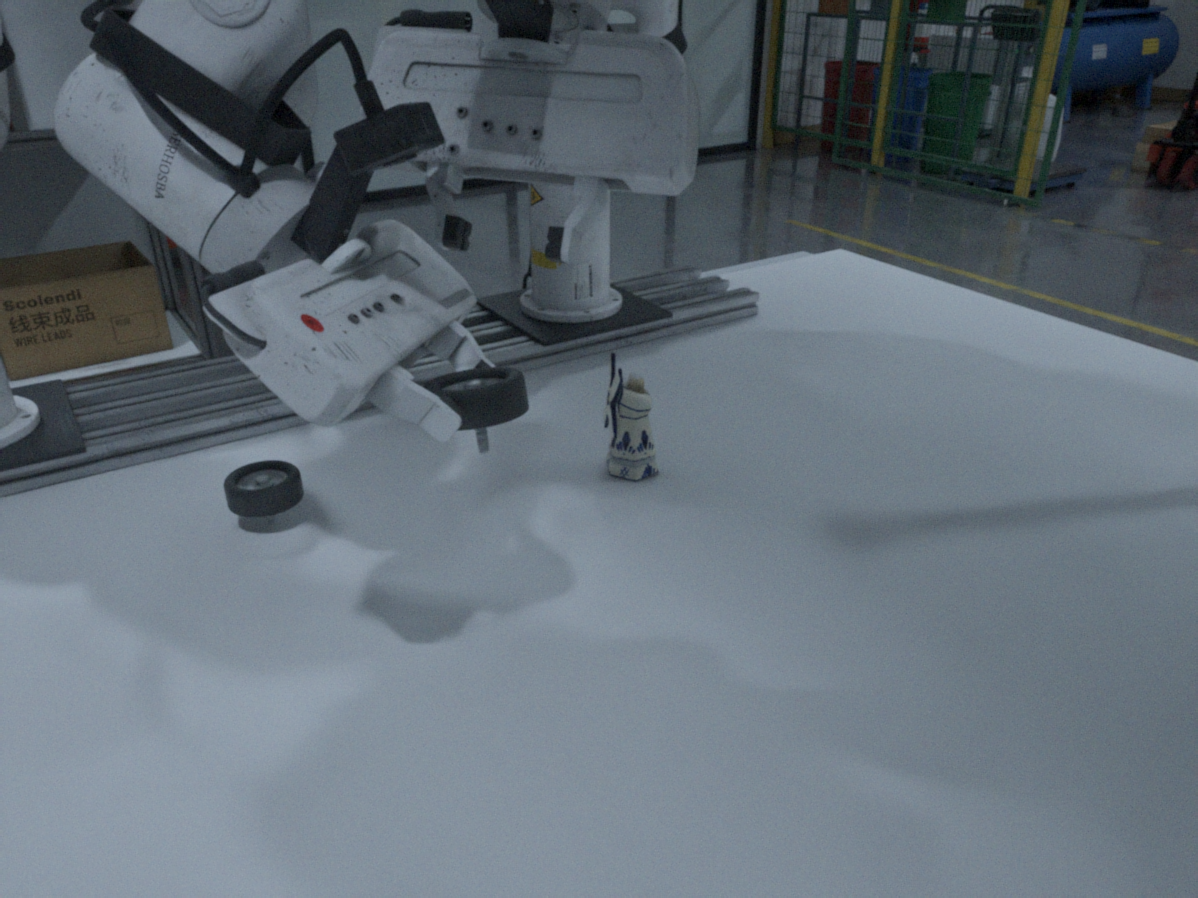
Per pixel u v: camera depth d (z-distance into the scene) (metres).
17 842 0.513
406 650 0.649
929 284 1.347
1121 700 0.605
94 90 0.488
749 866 0.496
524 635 0.663
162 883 0.490
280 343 0.451
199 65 0.494
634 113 0.513
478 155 0.538
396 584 0.717
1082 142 6.148
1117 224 4.359
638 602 0.696
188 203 0.498
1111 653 0.645
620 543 0.765
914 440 0.922
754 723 0.587
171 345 2.667
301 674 0.629
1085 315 3.299
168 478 0.862
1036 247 4.042
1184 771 0.554
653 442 0.852
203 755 0.566
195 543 0.768
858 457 0.892
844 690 0.613
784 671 0.629
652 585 0.714
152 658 0.644
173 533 0.781
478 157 0.538
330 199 0.509
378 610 0.689
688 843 0.509
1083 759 0.561
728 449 0.908
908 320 1.219
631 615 0.682
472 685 0.618
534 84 0.532
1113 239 4.140
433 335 0.552
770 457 0.893
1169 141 4.951
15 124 2.192
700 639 0.658
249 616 0.683
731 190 5.029
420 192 4.946
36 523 0.796
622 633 0.664
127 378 0.987
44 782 0.550
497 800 0.535
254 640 0.660
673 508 0.812
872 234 4.244
